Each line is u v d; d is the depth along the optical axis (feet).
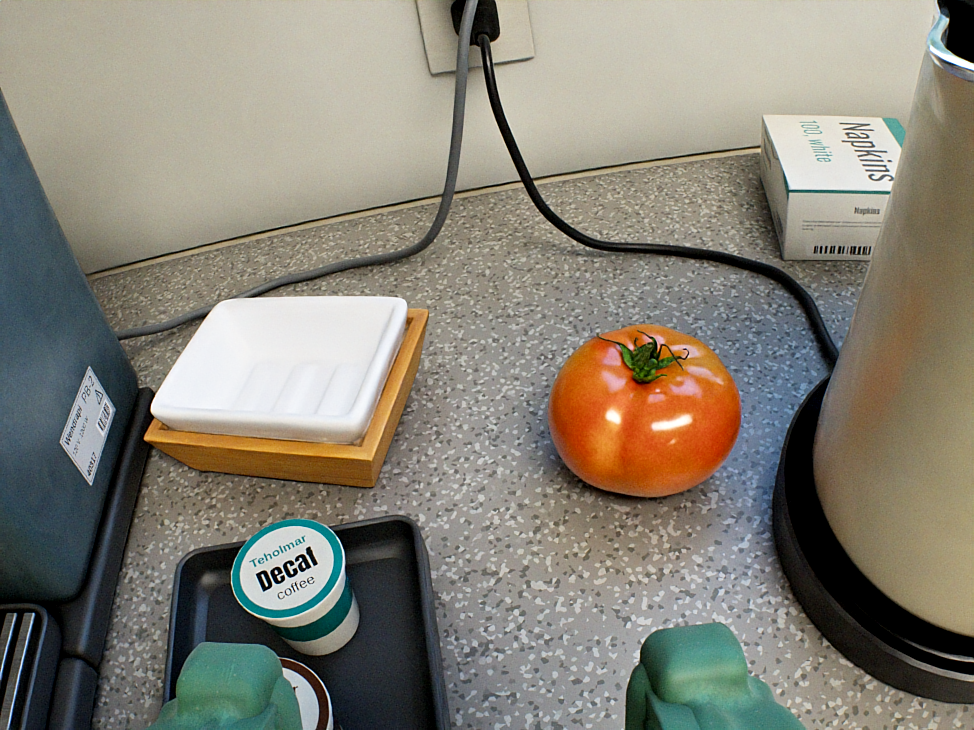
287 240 1.743
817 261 1.382
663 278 1.415
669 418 0.917
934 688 0.706
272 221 1.786
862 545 0.764
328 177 1.726
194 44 1.475
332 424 1.032
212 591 1.021
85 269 1.810
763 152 1.550
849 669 0.790
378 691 0.875
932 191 0.559
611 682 0.851
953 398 0.589
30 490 0.867
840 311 1.267
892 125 1.432
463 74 1.235
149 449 1.284
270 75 1.547
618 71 1.611
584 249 1.523
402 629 0.940
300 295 1.563
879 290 0.696
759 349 1.232
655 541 0.994
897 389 0.660
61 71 1.460
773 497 0.991
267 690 0.342
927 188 0.568
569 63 1.592
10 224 0.907
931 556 0.669
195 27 1.451
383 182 1.748
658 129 1.711
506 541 1.036
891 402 0.673
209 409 1.093
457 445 1.186
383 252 1.632
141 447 1.223
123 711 0.891
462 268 1.539
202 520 1.143
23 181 0.949
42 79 1.463
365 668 0.902
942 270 0.563
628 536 1.008
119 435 1.154
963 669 0.685
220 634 0.964
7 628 0.858
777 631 0.855
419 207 1.752
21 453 0.864
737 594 0.908
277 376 1.265
